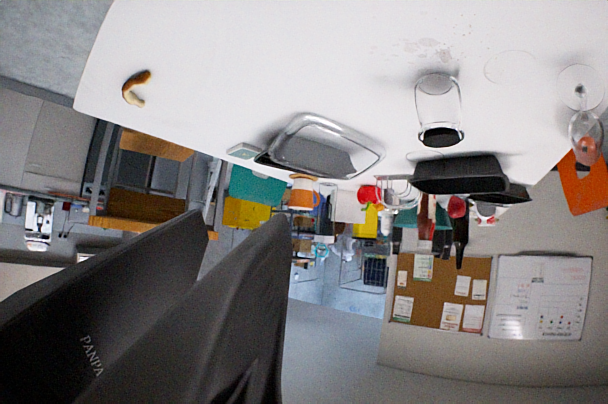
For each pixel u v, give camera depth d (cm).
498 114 29.2
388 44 21.3
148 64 25.1
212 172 302.3
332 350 303.0
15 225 131.7
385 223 166.0
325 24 19.7
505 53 17.8
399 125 39.3
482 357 201.7
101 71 24.6
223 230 594.7
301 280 870.0
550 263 179.5
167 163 223.0
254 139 52.3
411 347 247.8
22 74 91.2
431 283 249.0
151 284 6.1
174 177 230.2
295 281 840.7
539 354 166.1
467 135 38.1
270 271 5.5
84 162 159.6
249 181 112.8
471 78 23.5
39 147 122.9
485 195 70.1
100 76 25.7
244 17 19.0
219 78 29.6
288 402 180.7
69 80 118.4
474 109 29.8
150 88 30.9
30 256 144.2
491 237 221.7
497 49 17.8
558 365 149.1
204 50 23.7
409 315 255.6
